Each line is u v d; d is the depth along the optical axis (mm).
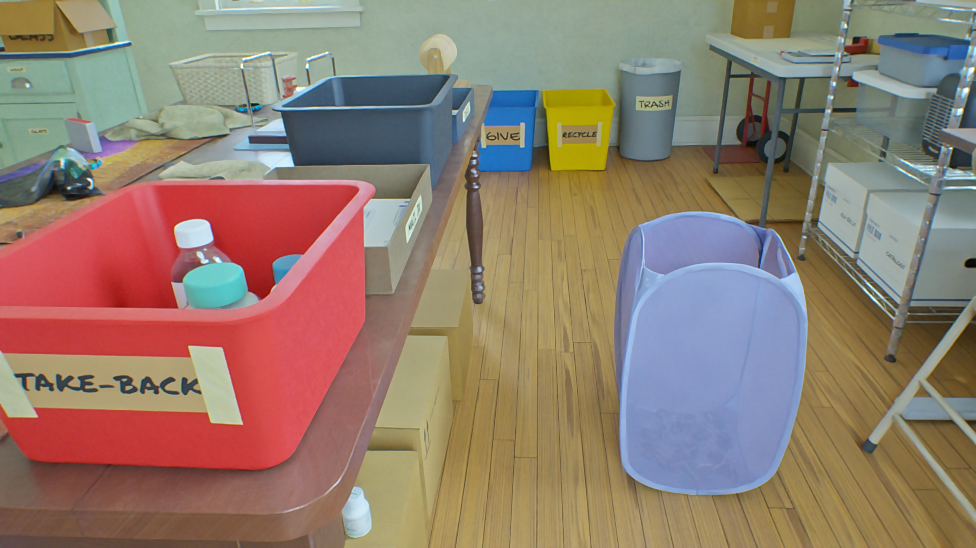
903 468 1520
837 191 2314
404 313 716
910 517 1388
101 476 496
